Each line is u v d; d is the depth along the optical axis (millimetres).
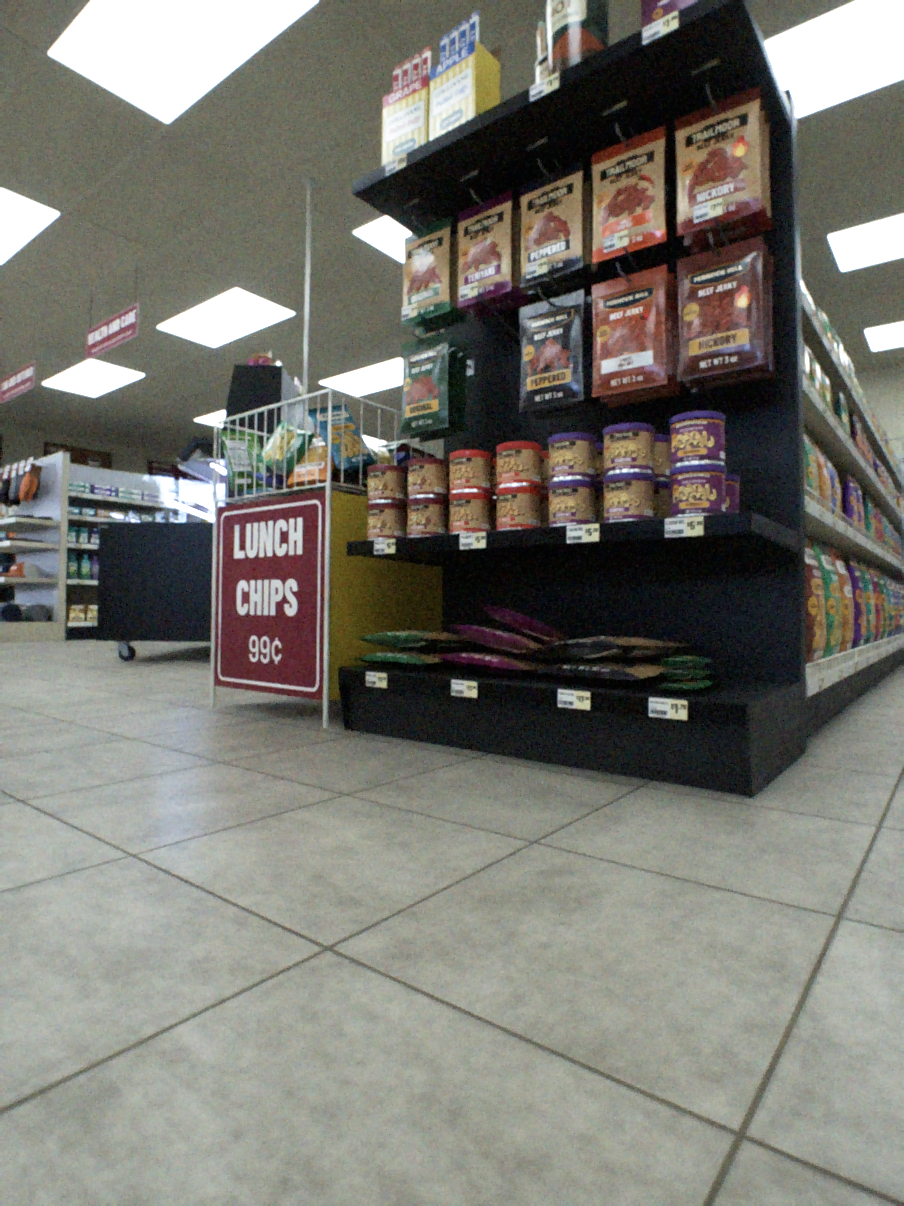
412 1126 351
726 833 824
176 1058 402
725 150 1169
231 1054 407
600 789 1025
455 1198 306
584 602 1527
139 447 10279
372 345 6210
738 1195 307
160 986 479
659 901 631
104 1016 442
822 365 2149
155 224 4221
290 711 1761
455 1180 317
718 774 1018
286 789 1010
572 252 1354
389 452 1792
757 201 1144
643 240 1266
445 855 747
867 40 2759
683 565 1391
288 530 1630
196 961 515
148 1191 307
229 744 1333
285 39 2811
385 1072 393
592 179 1475
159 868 698
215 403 8029
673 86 1200
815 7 2614
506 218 1460
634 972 506
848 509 2256
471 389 1739
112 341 4870
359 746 1329
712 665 1350
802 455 1293
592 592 1516
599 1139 342
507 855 748
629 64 1152
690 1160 328
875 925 579
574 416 1555
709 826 851
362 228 4266
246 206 4032
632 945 547
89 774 1081
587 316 1374
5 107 3185
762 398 1305
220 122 3312
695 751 1040
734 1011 455
